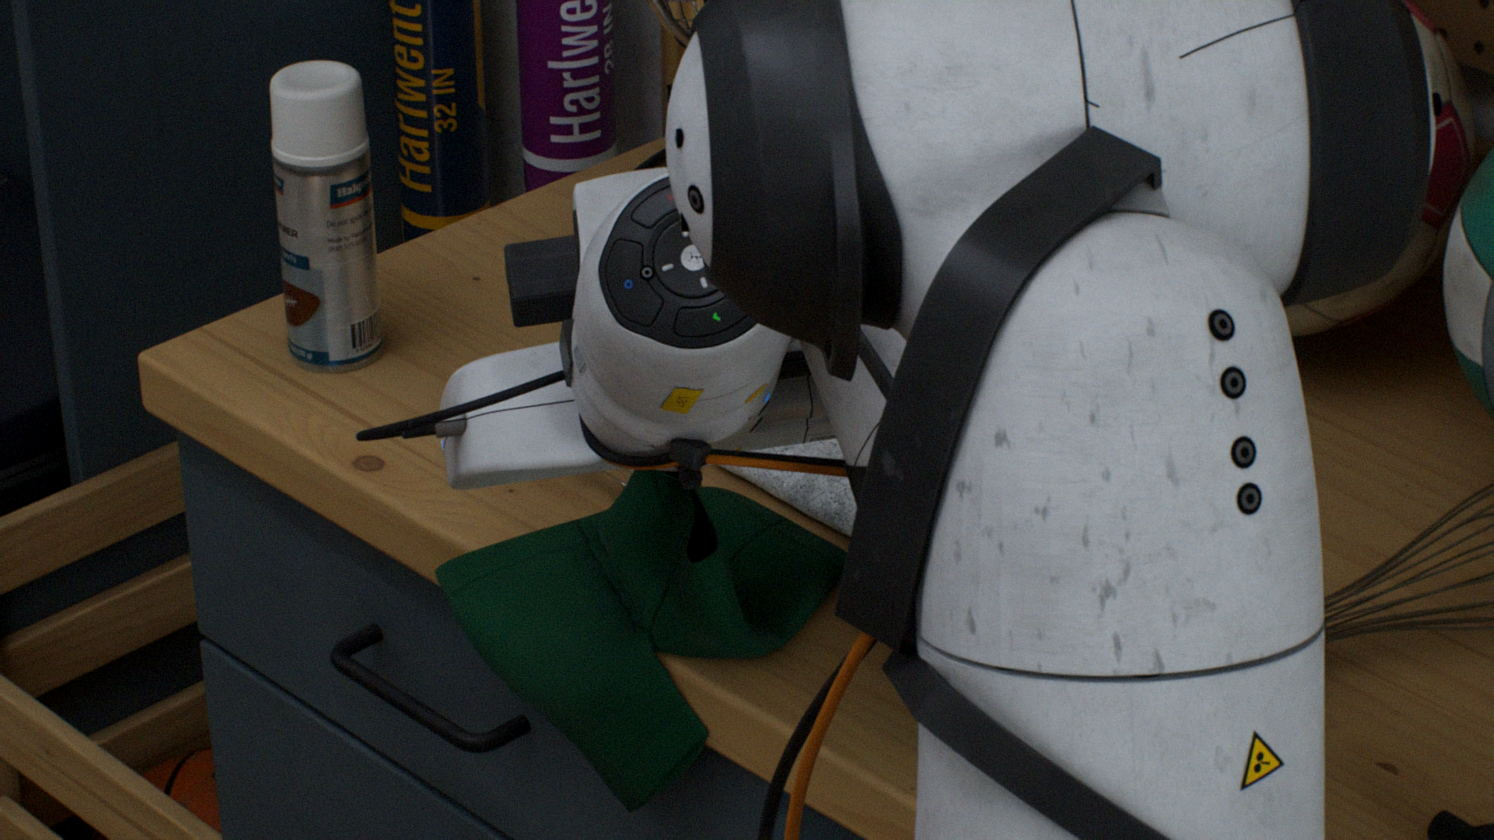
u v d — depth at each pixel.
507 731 1.678
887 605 0.885
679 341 1.248
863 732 1.497
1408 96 0.907
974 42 0.894
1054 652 0.841
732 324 1.245
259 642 1.866
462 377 1.447
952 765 0.871
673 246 1.251
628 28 2.367
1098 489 0.831
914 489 0.864
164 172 2.402
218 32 2.391
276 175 1.749
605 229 1.264
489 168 2.554
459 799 1.766
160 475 2.484
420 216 2.469
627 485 1.564
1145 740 0.841
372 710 1.800
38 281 2.629
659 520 1.555
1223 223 0.906
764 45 0.897
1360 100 0.902
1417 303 1.855
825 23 0.897
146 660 2.564
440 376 1.790
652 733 1.560
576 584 1.598
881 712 1.511
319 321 1.778
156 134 2.384
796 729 0.951
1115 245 0.847
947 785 0.874
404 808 1.813
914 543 0.870
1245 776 0.850
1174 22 0.901
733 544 1.604
